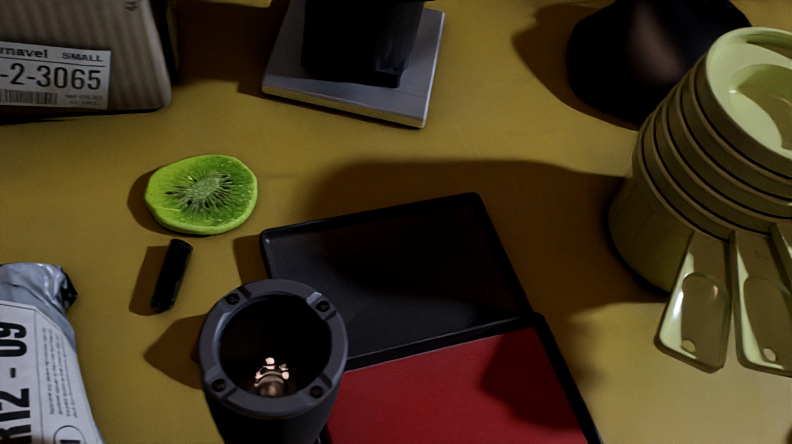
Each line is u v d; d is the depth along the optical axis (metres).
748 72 0.312
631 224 0.345
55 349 0.269
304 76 0.389
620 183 0.391
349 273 0.333
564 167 0.392
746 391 0.332
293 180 0.362
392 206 0.351
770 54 0.313
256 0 0.430
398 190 0.368
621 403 0.320
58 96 0.339
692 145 0.293
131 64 0.342
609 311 0.345
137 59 0.341
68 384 0.262
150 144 0.362
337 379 0.165
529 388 0.303
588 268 0.357
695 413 0.322
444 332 0.324
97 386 0.292
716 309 0.290
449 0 0.455
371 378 0.295
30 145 0.351
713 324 0.286
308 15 0.378
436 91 0.410
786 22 0.492
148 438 0.284
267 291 0.174
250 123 0.378
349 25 0.360
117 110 0.366
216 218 0.337
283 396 0.161
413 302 0.330
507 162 0.388
